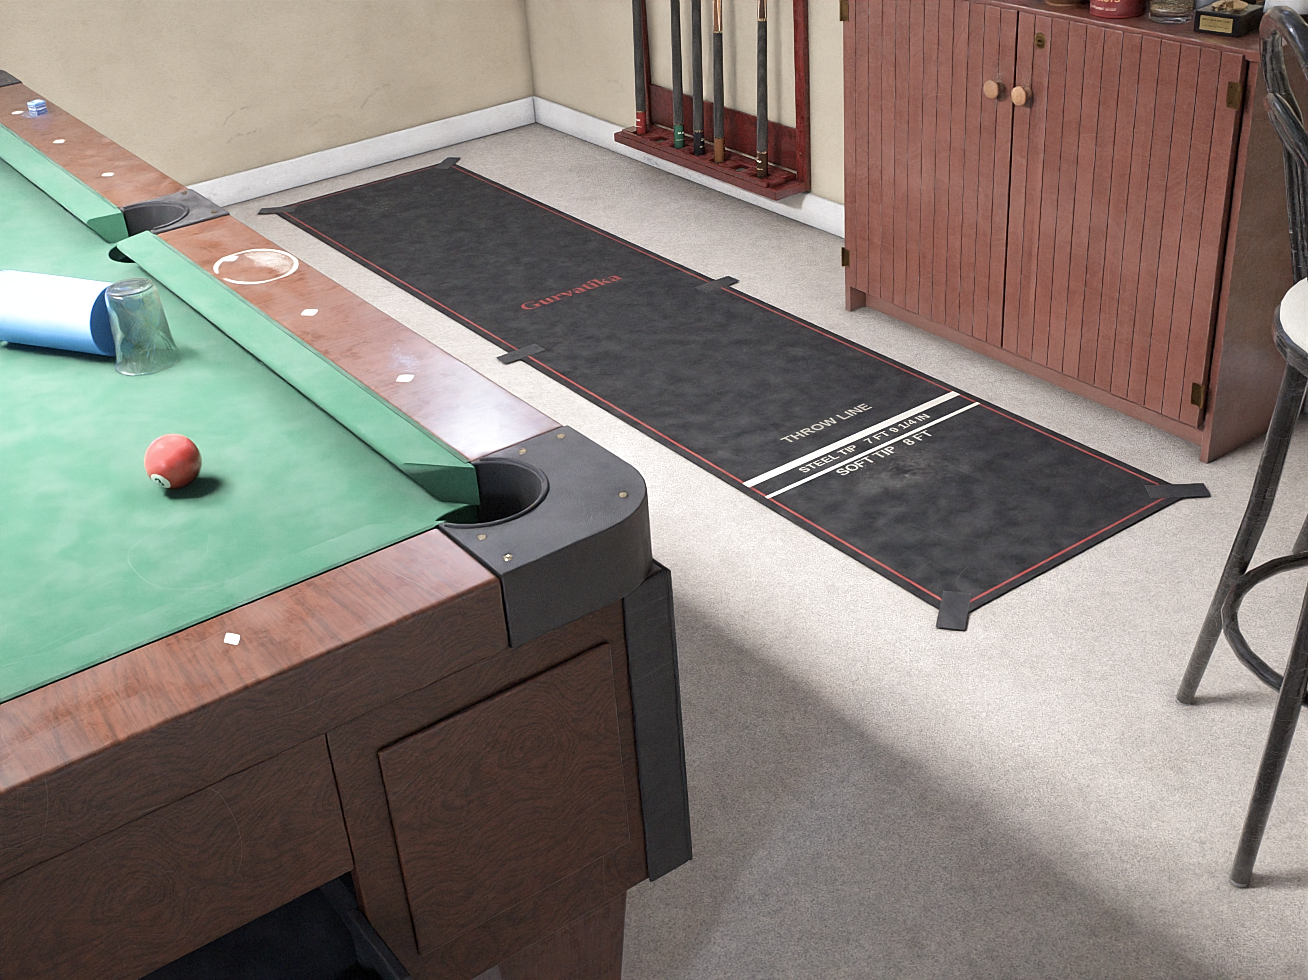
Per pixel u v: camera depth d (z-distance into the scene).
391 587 1.313
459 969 1.493
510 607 1.334
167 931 1.268
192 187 4.630
